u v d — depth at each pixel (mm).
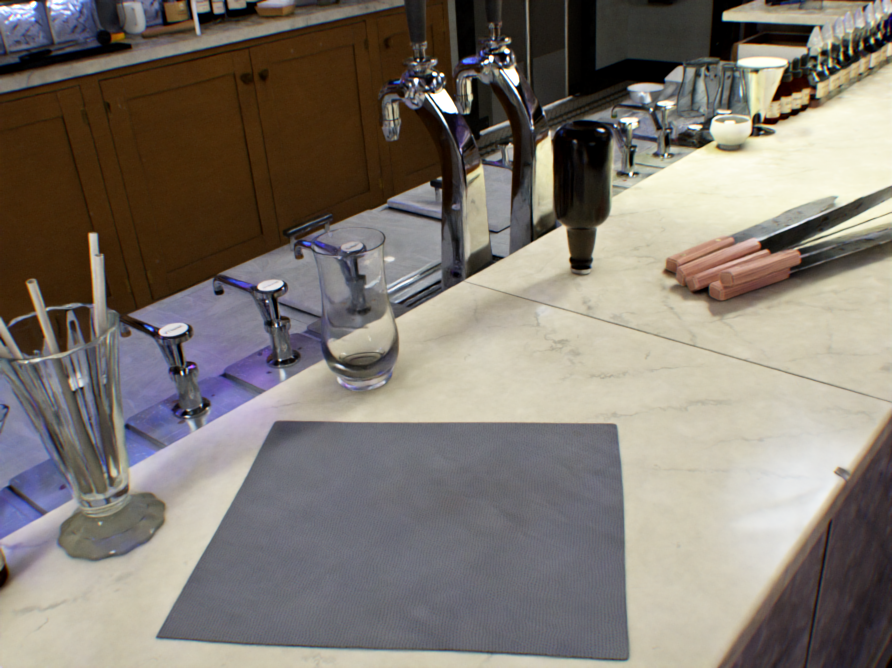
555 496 709
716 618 587
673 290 1033
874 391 816
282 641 593
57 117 2703
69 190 2799
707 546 649
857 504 976
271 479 755
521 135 1201
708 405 814
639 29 6072
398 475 748
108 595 645
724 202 1279
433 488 729
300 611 616
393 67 3739
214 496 741
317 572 650
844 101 1732
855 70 1816
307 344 1098
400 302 1406
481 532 677
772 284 1029
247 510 720
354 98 3625
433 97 1086
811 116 1652
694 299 1008
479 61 1177
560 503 701
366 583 636
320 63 3443
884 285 1008
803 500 687
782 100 1622
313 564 658
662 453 753
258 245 3428
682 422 792
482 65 1176
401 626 598
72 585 656
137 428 952
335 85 3530
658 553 646
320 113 3507
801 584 863
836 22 1745
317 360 1060
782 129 1589
